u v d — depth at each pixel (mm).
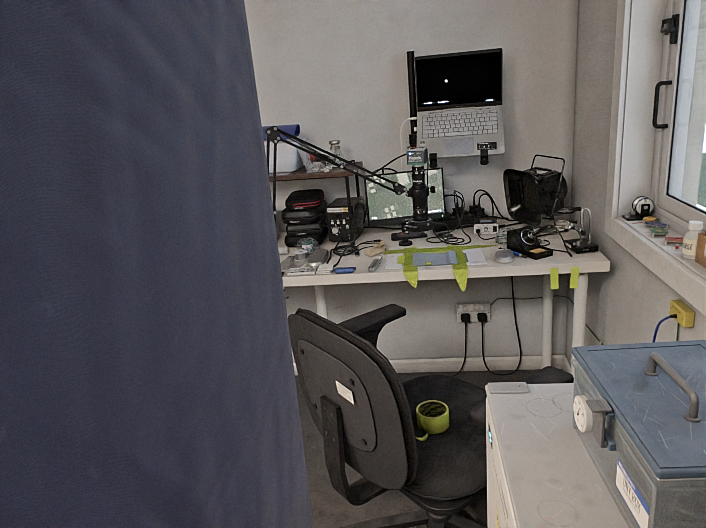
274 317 252
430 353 2627
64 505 134
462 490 1298
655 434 661
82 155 137
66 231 133
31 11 123
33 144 124
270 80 2297
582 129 2110
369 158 2357
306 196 2233
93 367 142
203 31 190
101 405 145
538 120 2234
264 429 232
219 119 200
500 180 2328
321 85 2281
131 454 155
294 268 1941
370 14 2173
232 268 207
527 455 857
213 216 193
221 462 196
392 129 2308
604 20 1811
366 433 1224
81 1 136
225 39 208
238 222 214
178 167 173
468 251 1972
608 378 784
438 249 2021
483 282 2483
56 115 130
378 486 1424
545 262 1799
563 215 2347
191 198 180
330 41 2222
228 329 202
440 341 2601
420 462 1369
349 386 1200
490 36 2152
